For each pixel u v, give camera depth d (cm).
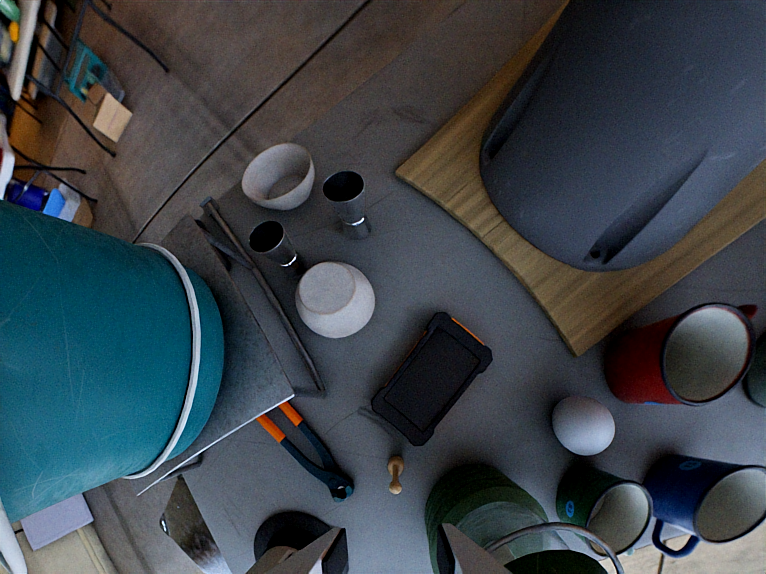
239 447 40.9
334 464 33.4
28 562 191.3
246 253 26.8
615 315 8.7
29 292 6.3
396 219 17.2
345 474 34.2
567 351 13.8
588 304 10.0
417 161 11.5
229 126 51.4
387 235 18.8
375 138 12.0
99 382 11.4
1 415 7.6
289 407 33.5
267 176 18.8
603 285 8.3
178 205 84.1
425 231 16.4
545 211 7.3
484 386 21.3
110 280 9.5
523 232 10.2
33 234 5.5
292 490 39.1
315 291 22.5
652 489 10.6
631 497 11.2
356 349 27.3
